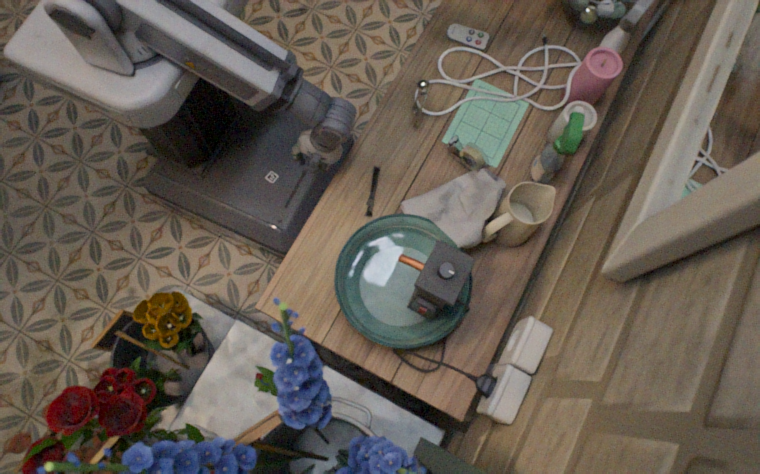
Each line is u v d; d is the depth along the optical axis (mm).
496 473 784
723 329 437
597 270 820
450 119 1231
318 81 2156
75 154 2036
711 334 448
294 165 1768
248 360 1407
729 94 616
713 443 380
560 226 1237
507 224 1055
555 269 1062
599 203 1004
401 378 1066
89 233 1952
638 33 1312
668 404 456
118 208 1982
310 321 1093
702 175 574
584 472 531
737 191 443
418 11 2263
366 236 1092
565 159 1211
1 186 1992
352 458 712
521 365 846
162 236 1957
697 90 688
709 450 380
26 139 2047
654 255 566
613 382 574
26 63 906
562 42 1298
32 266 1912
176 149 1603
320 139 1034
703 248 512
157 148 1683
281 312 414
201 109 1557
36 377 1807
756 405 356
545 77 1258
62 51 908
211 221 1788
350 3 2264
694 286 514
